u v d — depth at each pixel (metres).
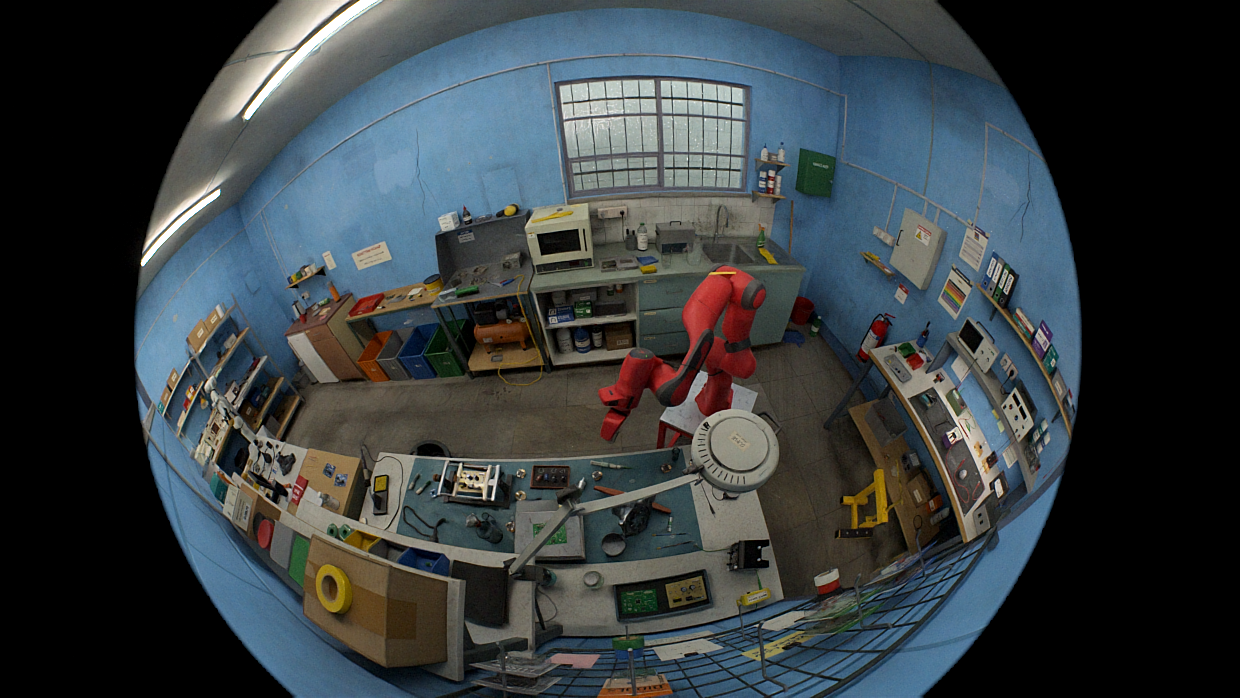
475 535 0.847
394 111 1.359
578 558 0.765
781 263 1.968
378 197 1.828
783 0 0.588
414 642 0.140
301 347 2.152
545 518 0.849
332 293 2.177
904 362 1.167
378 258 2.205
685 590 0.656
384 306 2.301
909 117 0.778
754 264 1.961
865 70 0.903
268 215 1.488
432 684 0.120
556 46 1.284
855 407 1.702
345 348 2.275
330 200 1.698
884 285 1.610
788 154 1.826
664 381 0.825
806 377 2.204
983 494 0.383
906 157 0.996
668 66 1.419
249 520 0.158
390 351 2.602
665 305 2.104
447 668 0.154
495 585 0.458
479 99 1.487
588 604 0.669
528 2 0.858
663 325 2.227
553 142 1.794
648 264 2.029
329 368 2.406
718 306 0.814
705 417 1.285
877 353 1.259
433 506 0.924
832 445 1.685
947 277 0.949
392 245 2.153
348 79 0.872
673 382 0.804
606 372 2.485
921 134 0.754
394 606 0.149
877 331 1.628
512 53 1.278
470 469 1.061
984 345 0.594
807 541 1.231
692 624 0.582
